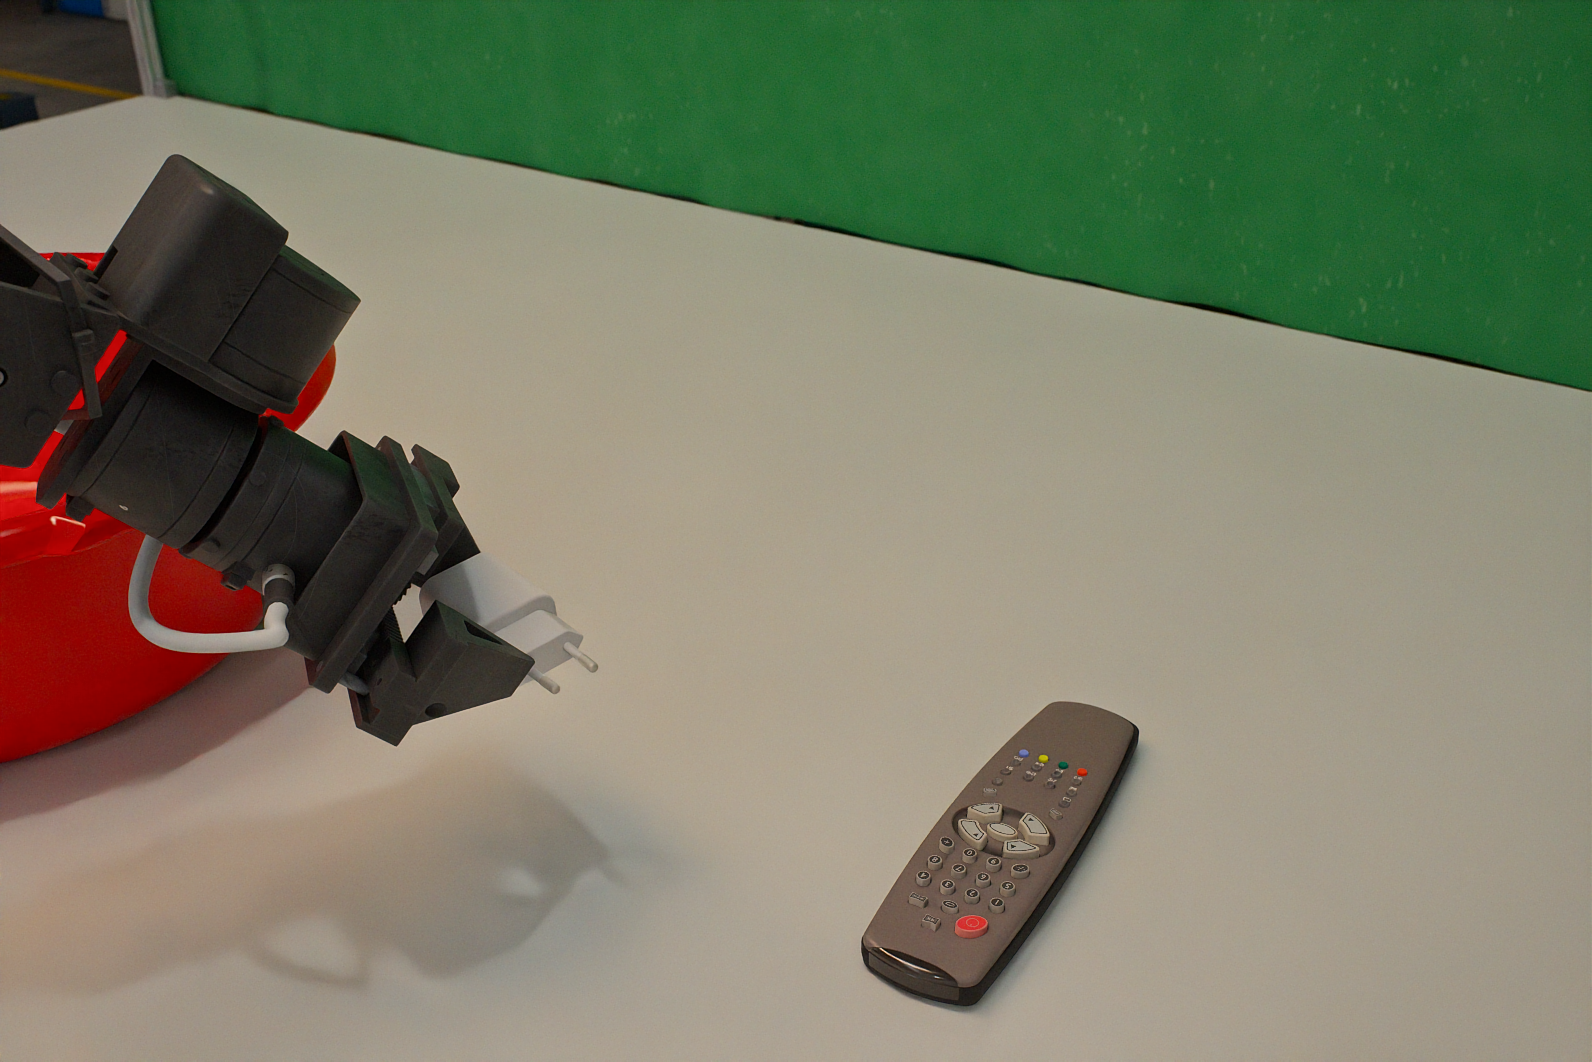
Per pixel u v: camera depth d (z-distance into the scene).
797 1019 0.603
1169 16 1.159
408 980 0.622
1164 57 1.173
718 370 1.142
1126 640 0.828
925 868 0.647
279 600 0.545
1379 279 1.151
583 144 1.541
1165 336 1.188
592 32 1.483
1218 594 0.867
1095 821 0.683
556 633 0.614
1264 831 0.694
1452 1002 0.606
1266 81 1.146
